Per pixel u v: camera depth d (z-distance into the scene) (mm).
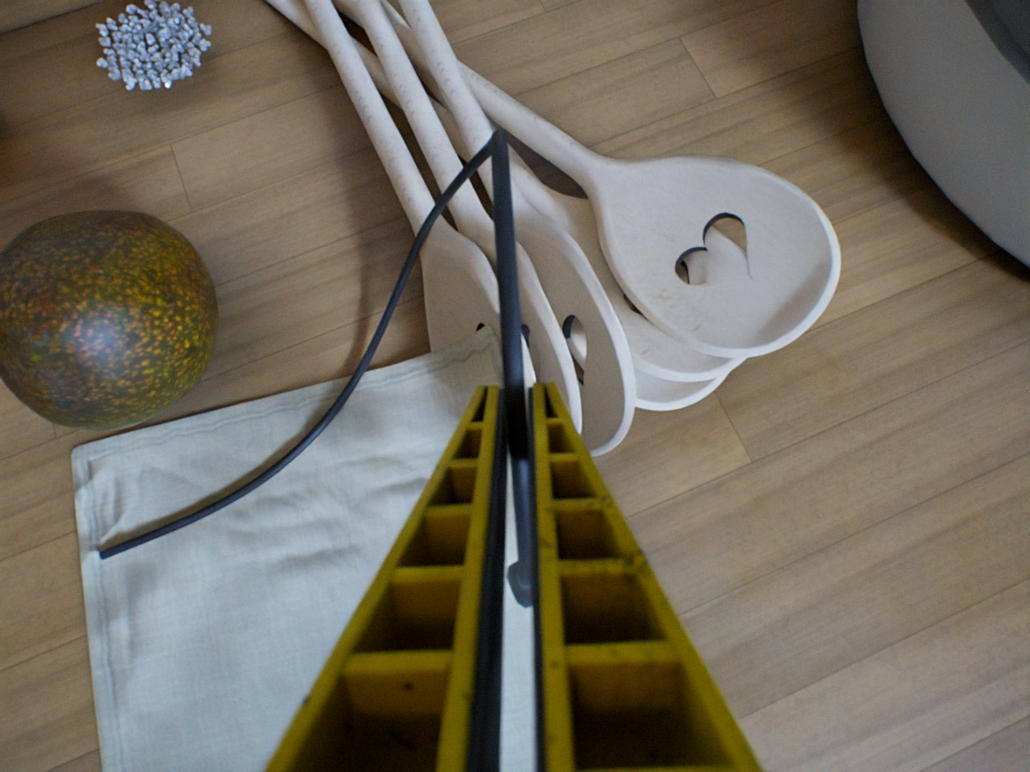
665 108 305
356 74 278
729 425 262
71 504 256
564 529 78
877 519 251
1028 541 248
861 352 270
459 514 77
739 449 259
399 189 263
